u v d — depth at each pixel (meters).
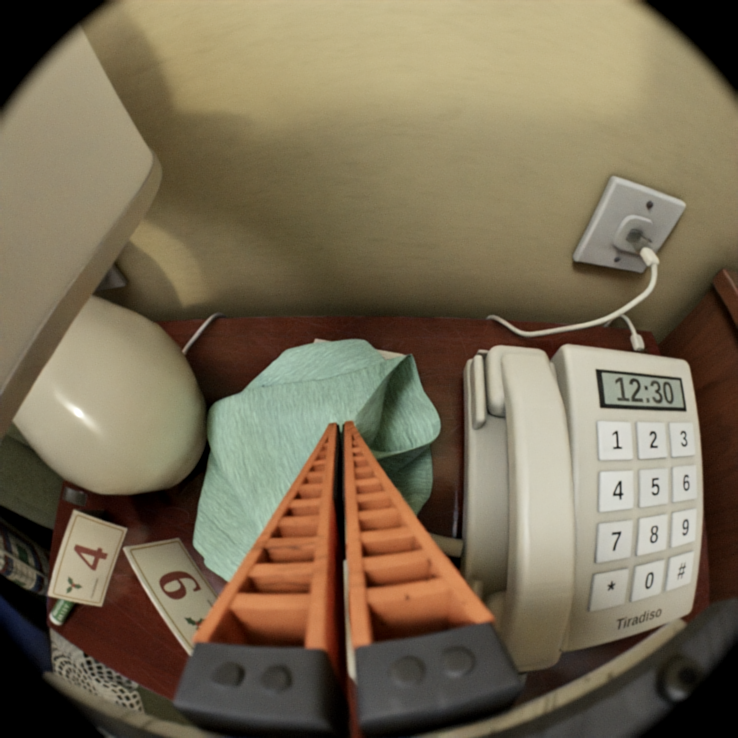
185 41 0.092
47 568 0.283
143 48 0.087
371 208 0.202
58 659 0.178
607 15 0.065
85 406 0.113
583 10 0.068
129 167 0.071
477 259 0.237
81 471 0.120
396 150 0.164
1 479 0.213
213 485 0.197
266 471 0.198
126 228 0.071
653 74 0.083
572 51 0.092
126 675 0.121
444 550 0.171
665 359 0.186
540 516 0.130
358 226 0.216
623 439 0.165
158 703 0.233
